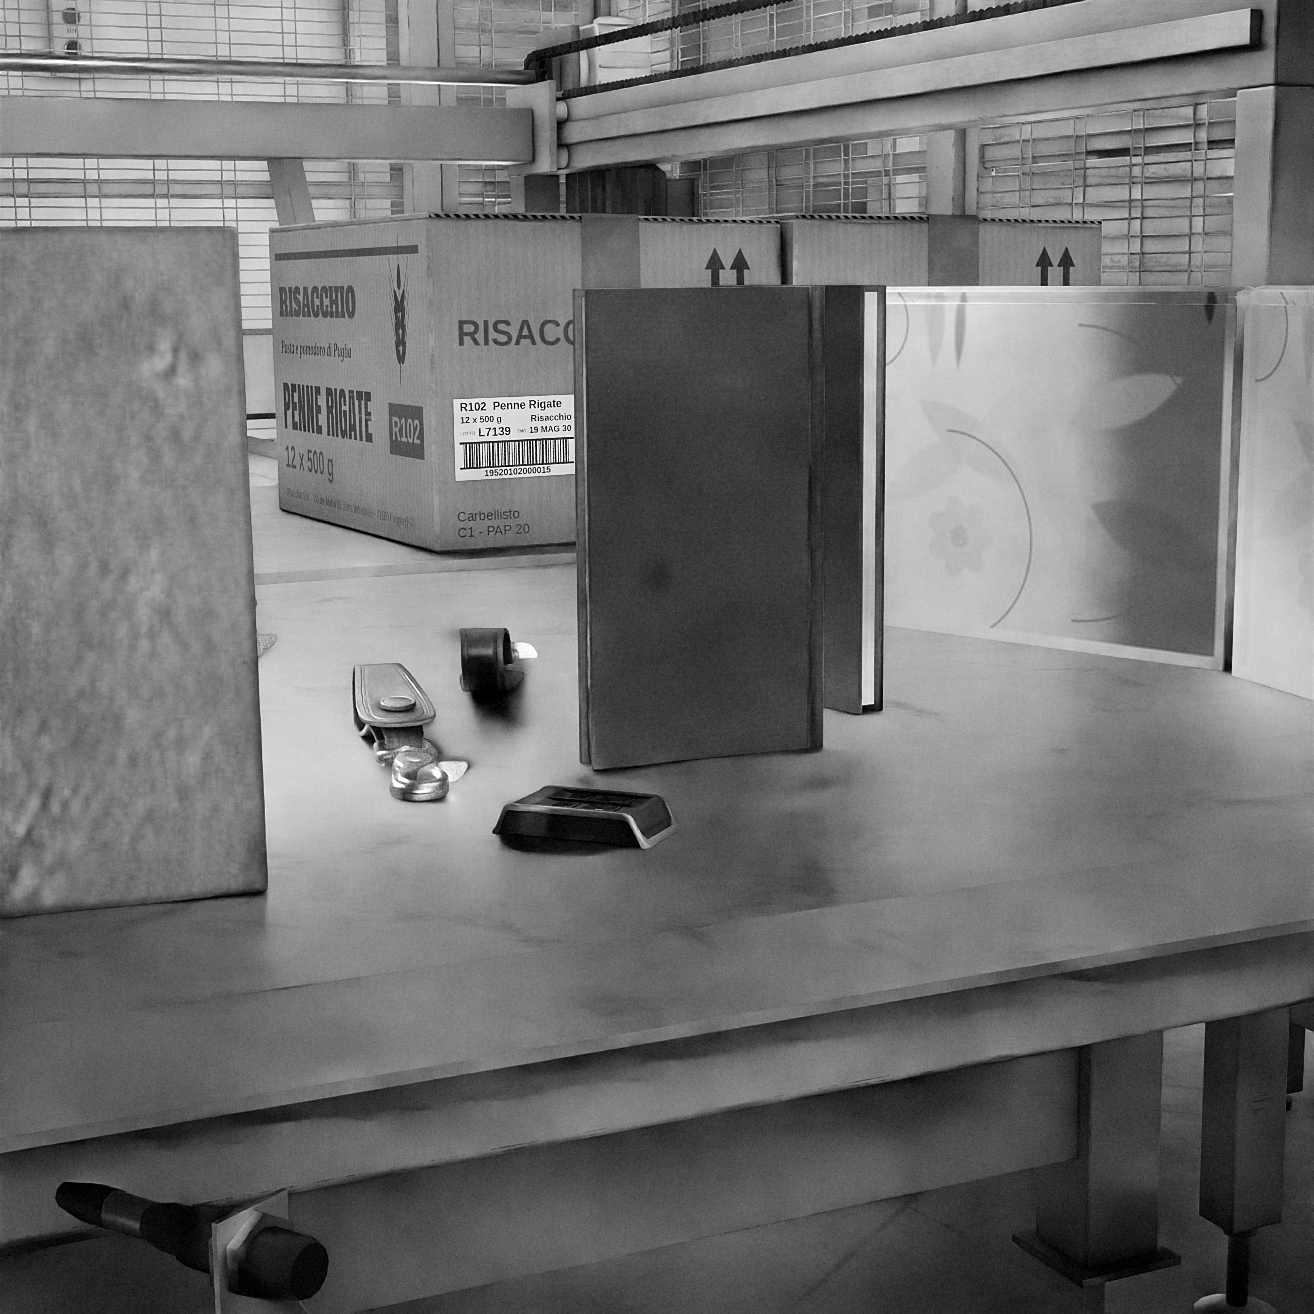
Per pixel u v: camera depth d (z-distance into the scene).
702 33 3.784
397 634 1.298
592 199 3.365
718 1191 1.836
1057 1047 0.881
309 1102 0.747
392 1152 0.763
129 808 0.734
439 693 1.113
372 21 4.599
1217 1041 2.064
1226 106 5.576
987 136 2.818
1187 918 0.736
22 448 0.704
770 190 3.613
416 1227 1.722
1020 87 2.223
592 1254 1.794
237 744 0.743
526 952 0.685
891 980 0.678
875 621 1.050
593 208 3.367
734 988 0.667
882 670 1.053
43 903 0.729
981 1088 1.937
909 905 0.735
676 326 0.919
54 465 0.708
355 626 1.330
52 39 4.360
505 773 0.932
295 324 1.901
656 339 0.916
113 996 0.646
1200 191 5.581
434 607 1.403
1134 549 1.183
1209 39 1.944
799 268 1.732
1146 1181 2.014
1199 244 5.604
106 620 0.722
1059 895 0.750
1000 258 1.811
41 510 0.709
